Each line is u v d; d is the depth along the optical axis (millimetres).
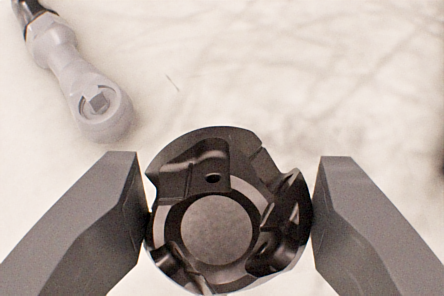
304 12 277
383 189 222
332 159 94
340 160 94
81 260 75
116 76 255
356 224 76
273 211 83
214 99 247
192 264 85
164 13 278
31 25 233
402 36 270
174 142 97
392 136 236
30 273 63
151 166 97
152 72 256
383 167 228
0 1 310
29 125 242
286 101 246
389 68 257
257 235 84
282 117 241
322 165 93
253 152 99
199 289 95
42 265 65
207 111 243
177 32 270
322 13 277
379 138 235
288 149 233
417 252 70
